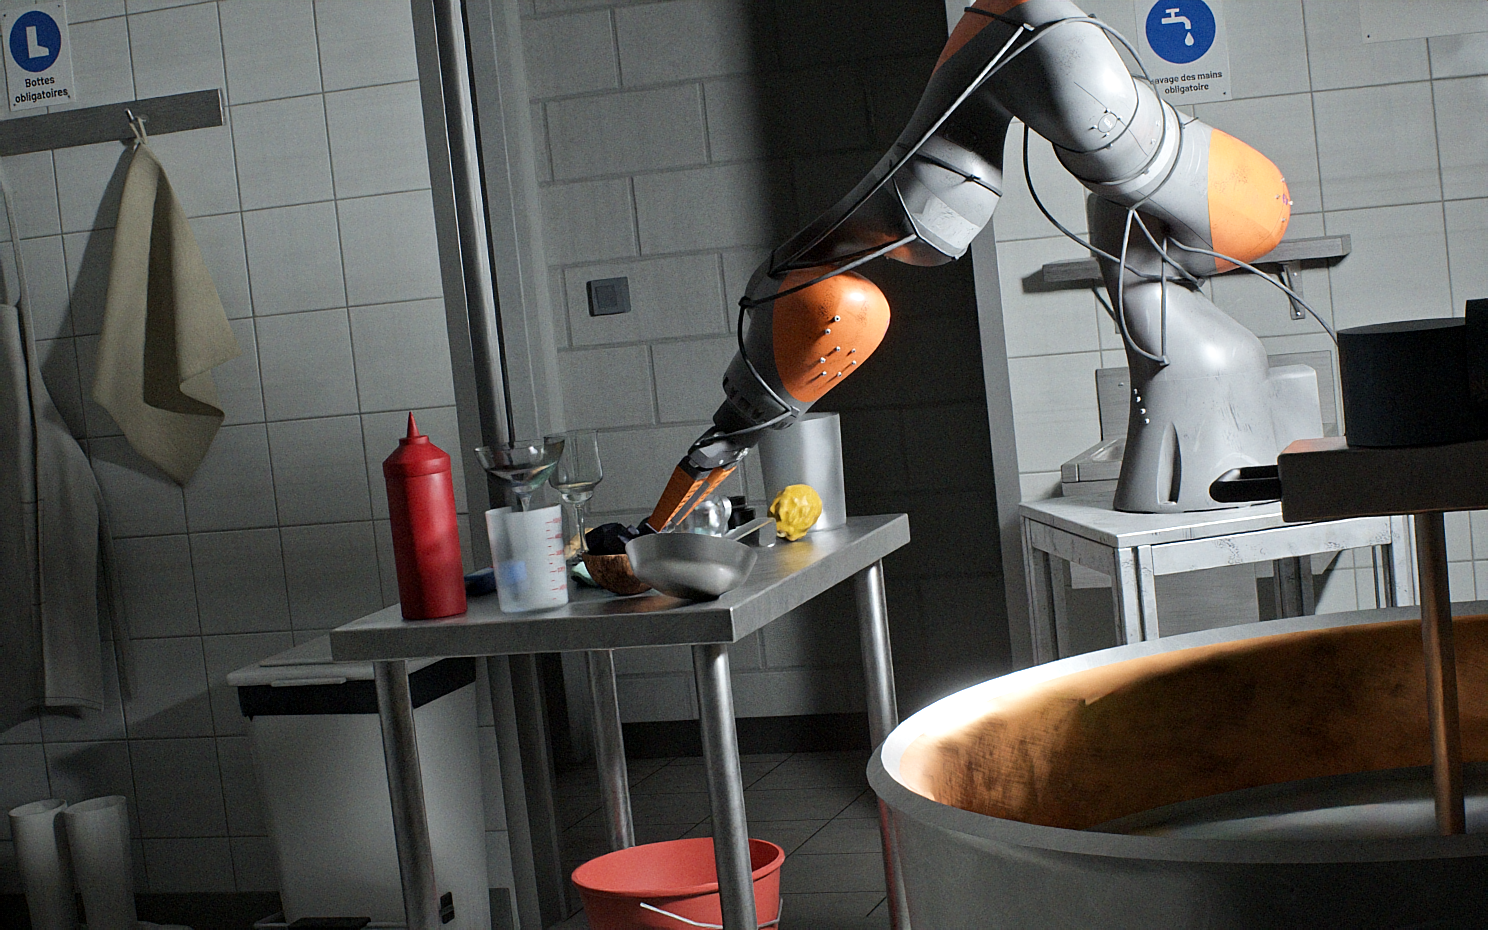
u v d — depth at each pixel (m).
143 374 5.348
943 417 6.514
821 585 3.435
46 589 5.417
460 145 5.178
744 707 6.763
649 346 6.716
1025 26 3.047
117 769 5.530
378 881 4.976
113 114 5.320
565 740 6.812
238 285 5.301
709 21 6.561
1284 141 4.658
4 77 5.404
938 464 6.533
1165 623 4.439
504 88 6.666
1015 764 2.250
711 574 3.147
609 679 3.923
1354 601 4.724
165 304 5.343
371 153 5.178
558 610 3.247
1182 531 3.267
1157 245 3.348
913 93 6.433
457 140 5.166
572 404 6.797
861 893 5.327
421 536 3.279
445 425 5.204
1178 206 3.300
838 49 6.474
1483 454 1.941
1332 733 2.395
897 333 6.521
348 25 5.159
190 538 5.406
